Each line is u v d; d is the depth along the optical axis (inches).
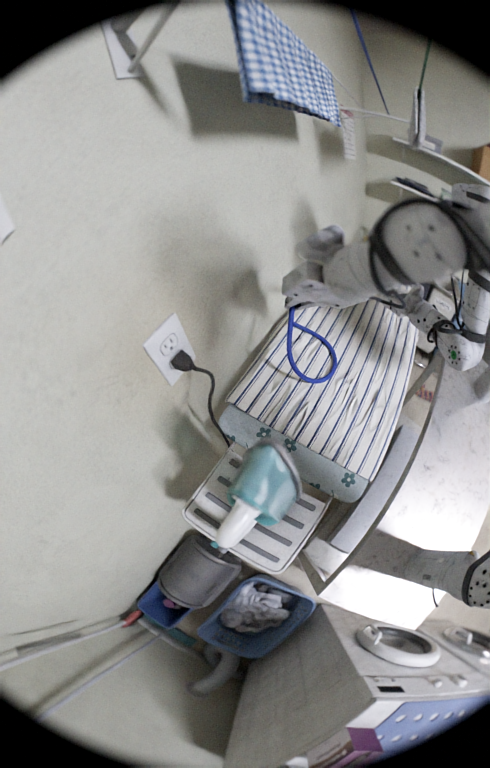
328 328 24.21
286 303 17.51
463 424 18.07
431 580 7.90
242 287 18.15
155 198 7.76
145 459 17.15
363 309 25.22
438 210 3.58
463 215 3.38
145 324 11.92
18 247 3.61
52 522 9.37
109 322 9.79
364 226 48.24
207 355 18.60
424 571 9.50
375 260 7.58
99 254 7.37
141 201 7.29
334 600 12.56
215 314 16.97
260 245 17.11
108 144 3.43
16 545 5.78
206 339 17.51
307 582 37.59
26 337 5.95
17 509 6.49
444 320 13.70
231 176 10.22
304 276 11.44
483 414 17.81
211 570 27.01
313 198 19.78
